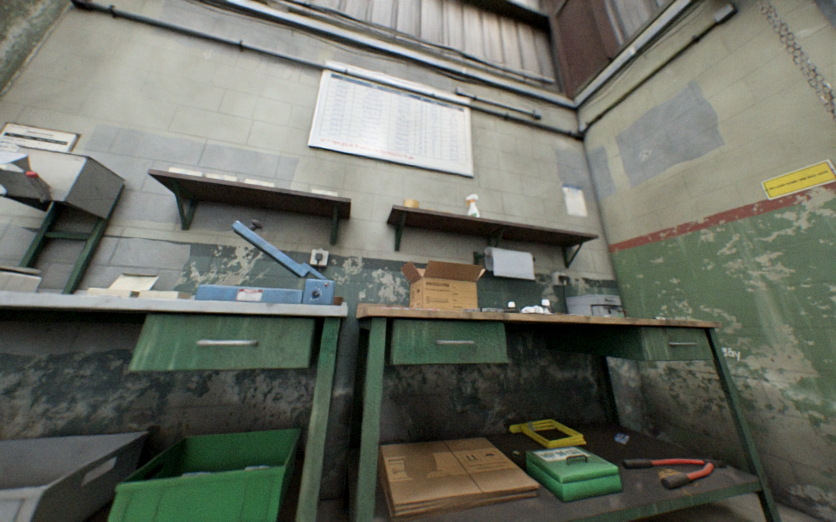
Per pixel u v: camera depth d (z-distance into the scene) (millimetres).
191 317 679
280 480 749
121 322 1110
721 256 1471
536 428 1416
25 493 597
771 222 1309
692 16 1740
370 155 1743
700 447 1466
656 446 1294
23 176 941
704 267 1537
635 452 1225
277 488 742
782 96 1321
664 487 957
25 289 890
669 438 1604
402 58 2152
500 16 3072
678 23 1772
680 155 1716
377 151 1773
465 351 854
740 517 1096
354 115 1815
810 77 1129
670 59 1821
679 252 1662
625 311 1426
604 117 2297
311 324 752
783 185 1283
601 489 904
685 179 1675
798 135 1258
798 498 1146
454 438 1327
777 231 1287
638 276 1880
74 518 690
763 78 1392
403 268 1386
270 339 712
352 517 770
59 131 1291
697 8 1717
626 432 1462
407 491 832
